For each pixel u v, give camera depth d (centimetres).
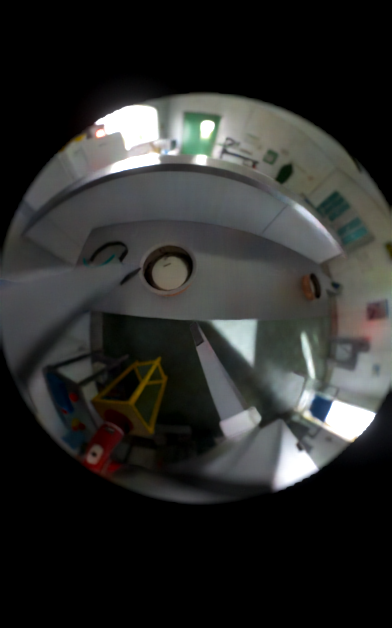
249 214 32.0
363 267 82.8
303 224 28.2
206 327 132.2
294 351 148.3
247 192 22.9
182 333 126.2
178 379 113.9
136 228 31.9
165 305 29.1
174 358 118.8
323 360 162.3
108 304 26.0
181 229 34.5
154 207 29.4
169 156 14.4
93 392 61.1
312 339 162.2
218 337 132.2
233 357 130.3
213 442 72.7
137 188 20.0
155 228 33.0
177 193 24.8
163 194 24.5
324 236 28.5
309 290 34.6
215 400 5.2
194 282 31.6
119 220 31.4
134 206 26.9
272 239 43.3
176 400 106.4
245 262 36.1
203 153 144.7
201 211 32.9
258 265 36.9
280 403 124.8
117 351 106.5
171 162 12.9
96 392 65.9
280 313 35.0
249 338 138.6
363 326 82.7
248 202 26.7
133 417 30.3
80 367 57.2
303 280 37.5
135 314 27.2
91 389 60.3
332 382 123.2
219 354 128.4
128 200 23.5
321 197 140.9
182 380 114.4
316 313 40.0
